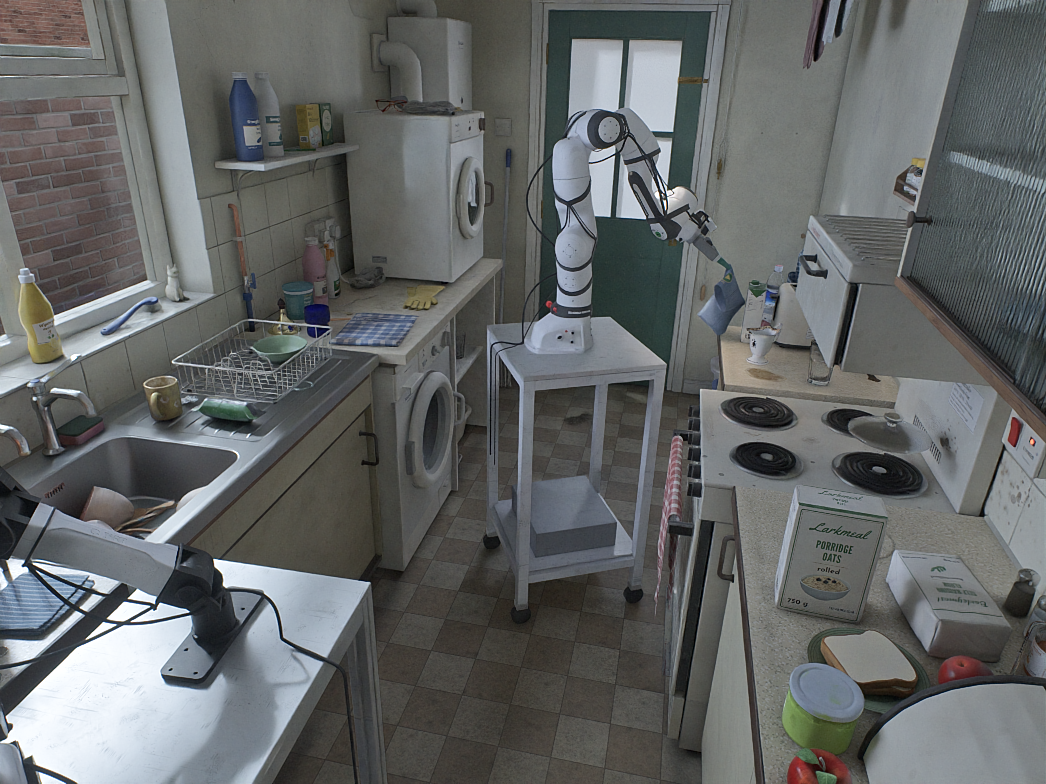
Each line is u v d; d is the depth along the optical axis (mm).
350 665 1302
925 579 1201
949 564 1247
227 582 1253
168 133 2094
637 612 2547
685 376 4273
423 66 3376
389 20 3326
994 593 1298
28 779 763
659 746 2044
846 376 2220
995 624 1113
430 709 2142
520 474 2222
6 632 1146
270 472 1785
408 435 2588
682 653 1889
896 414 1637
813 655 1127
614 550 2513
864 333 1441
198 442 1740
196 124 2120
